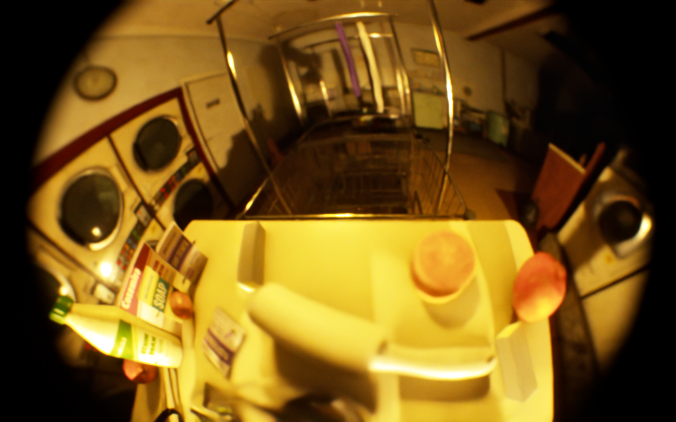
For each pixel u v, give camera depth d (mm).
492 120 1807
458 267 119
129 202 393
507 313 77
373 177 1761
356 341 81
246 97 1673
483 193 1297
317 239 210
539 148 1211
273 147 2352
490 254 137
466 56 1075
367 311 138
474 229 168
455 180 1514
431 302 128
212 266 206
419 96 2148
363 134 1503
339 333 87
